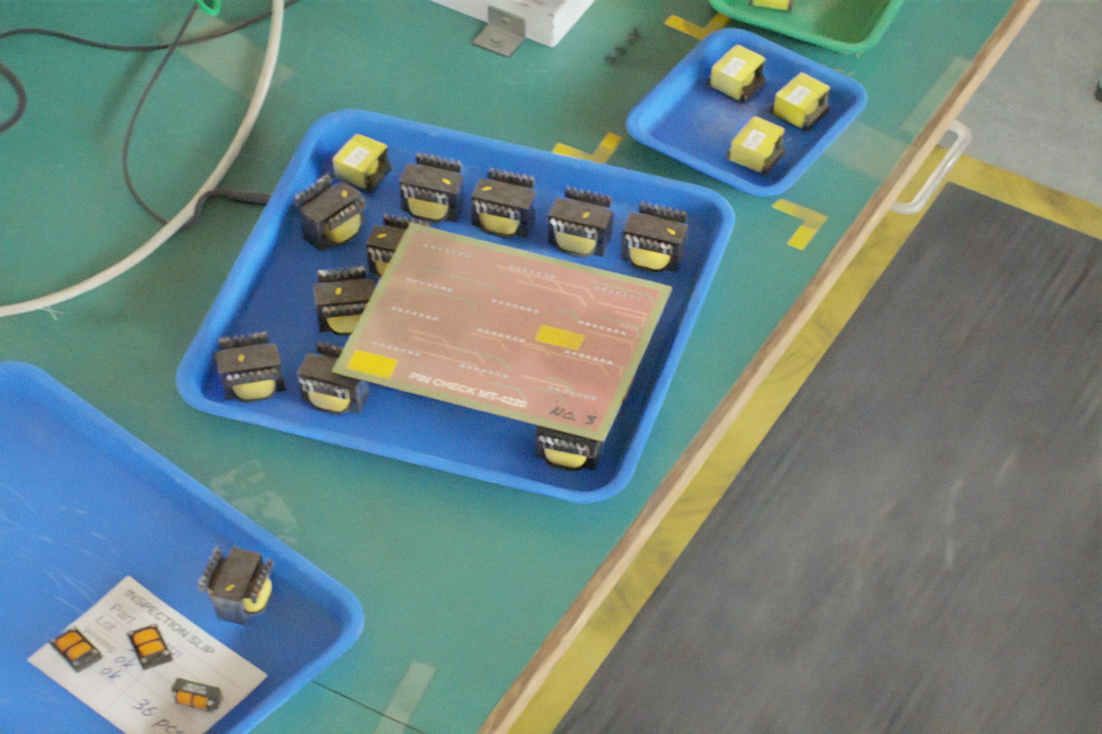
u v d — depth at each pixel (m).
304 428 1.731
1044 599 2.524
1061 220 2.796
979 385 2.670
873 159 1.913
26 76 1.946
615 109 1.937
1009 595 2.527
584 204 1.828
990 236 2.782
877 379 2.672
